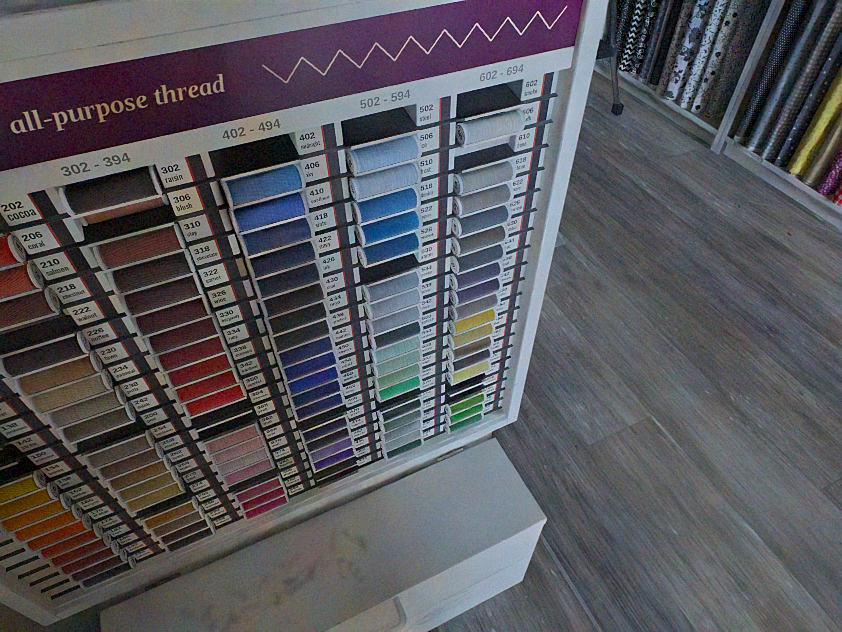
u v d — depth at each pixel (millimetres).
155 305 417
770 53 1646
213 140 351
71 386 440
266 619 638
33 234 354
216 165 387
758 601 970
